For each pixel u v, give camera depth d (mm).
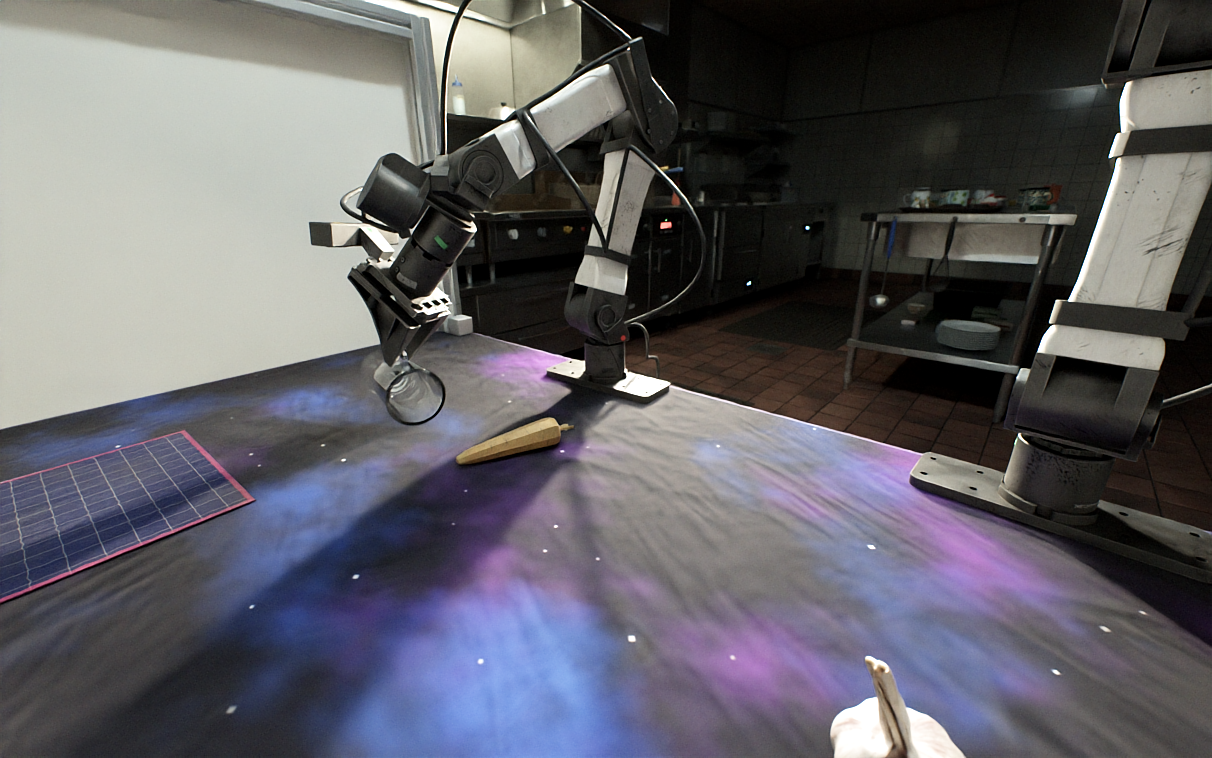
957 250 2218
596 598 354
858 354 3188
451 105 2907
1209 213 4014
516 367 845
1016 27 4474
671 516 443
